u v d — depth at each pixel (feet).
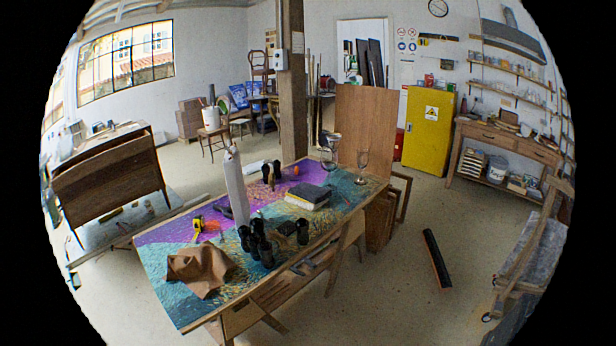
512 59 5.952
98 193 4.933
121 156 4.789
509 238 5.158
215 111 10.708
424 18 8.140
